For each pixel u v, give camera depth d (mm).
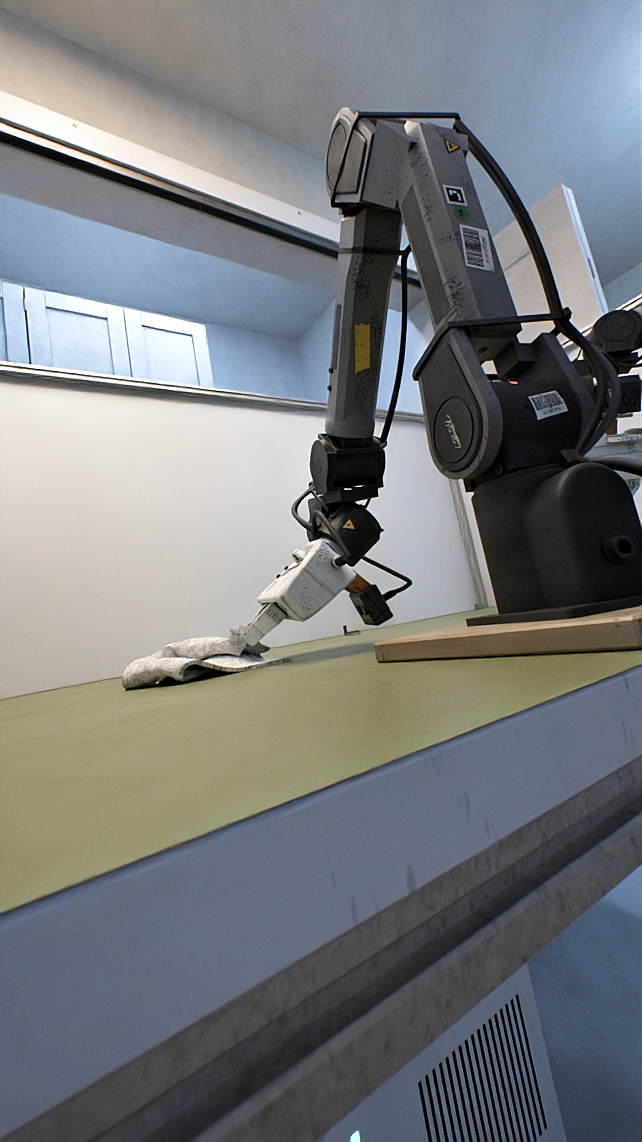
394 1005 101
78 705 400
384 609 535
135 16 1200
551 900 130
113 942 70
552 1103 564
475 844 108
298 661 477
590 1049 684
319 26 1284
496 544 294
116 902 72
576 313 1350
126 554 994
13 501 910
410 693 181
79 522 961
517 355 323
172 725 203
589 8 1348
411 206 347
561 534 253
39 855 83
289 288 2244
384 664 304
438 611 1407
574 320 1355
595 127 1707
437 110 1554
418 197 338
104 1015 68
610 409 292
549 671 176
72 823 97
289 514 1220
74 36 1218
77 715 317
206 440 1148
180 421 1125
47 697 624
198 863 78
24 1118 61
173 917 75
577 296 1346
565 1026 727
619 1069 650
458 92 1510
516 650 232
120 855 77
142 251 1899
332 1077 91
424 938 117
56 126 1066
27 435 949
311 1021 99
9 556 886
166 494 1067
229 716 201
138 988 71
